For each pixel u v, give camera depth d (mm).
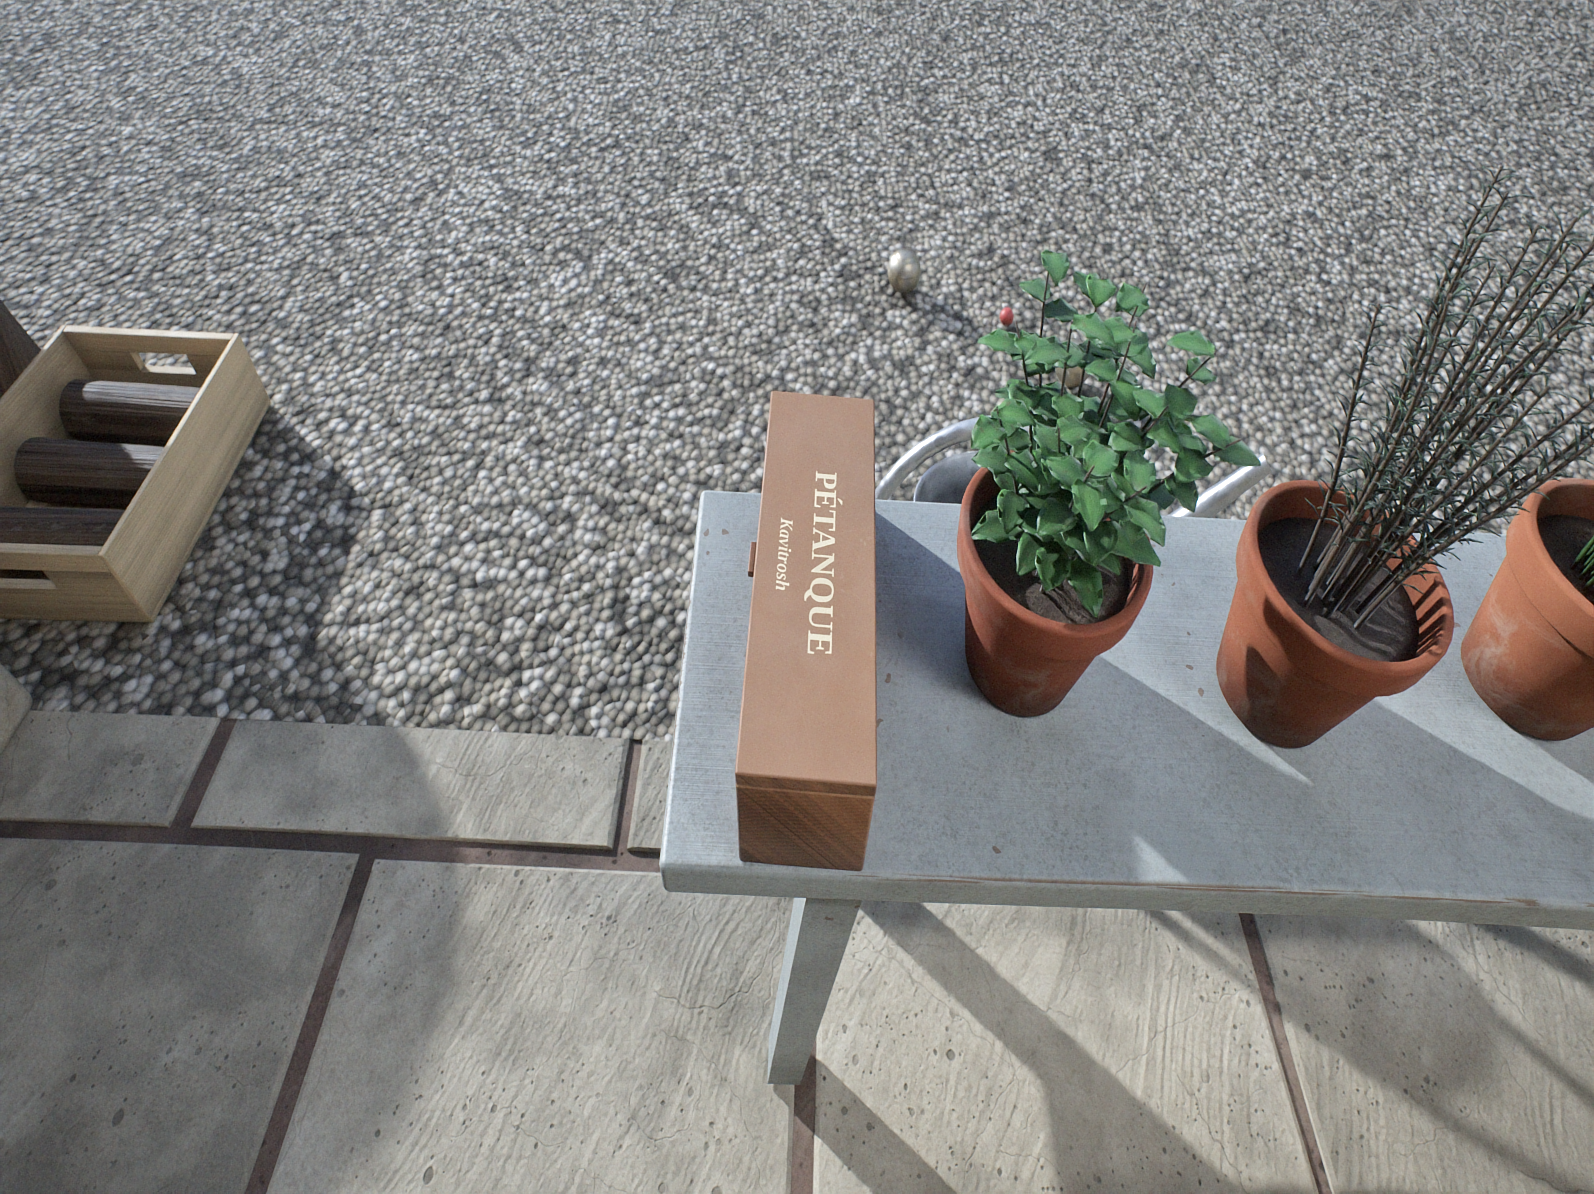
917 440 1490
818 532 607
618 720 1152
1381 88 2408
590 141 2016
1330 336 1728
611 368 1557
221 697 1140
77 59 2112
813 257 1787
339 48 2229
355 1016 927
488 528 1330
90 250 1680
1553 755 651
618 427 1471
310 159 1914
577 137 2024
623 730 1144
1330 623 577
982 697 655
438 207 1829
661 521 1356
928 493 1105
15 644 1171
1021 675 598
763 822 535
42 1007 921
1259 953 1021
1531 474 494
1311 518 636
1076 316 477
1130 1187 874
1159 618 707
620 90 2169
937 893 585
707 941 995
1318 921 1041
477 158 1950
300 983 944
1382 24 2673
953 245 1840
